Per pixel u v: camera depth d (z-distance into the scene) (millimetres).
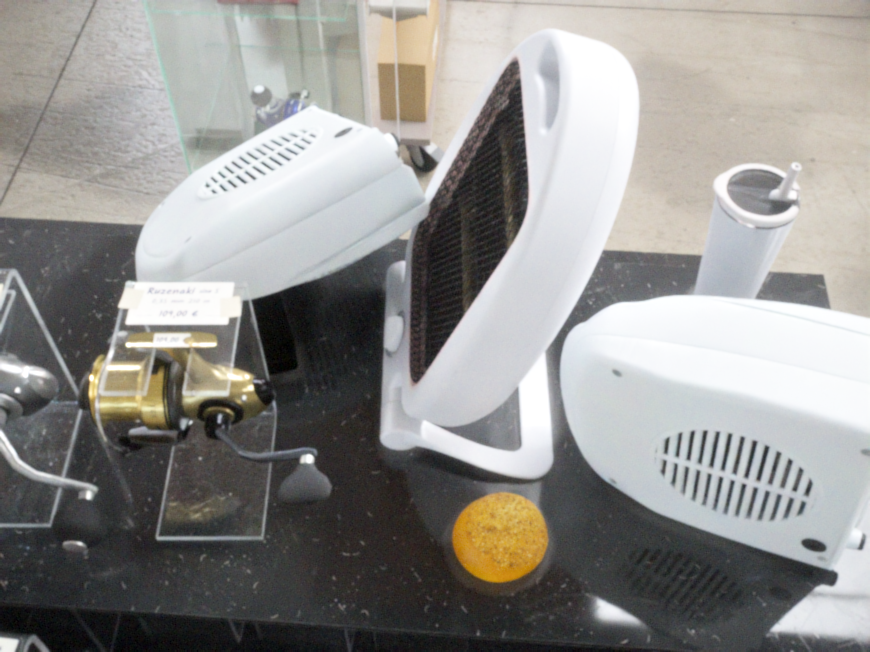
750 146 2561
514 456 854
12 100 2673
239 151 968
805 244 2356
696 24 2873
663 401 701
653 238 2368
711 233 872
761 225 821
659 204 2436
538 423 876
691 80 2721
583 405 776
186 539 816
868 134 2588
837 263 2320
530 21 2882
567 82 642
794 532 761
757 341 688
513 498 804
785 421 659
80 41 2827
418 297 843
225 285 733
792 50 2799
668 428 723
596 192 642
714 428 698
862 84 2710
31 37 2838
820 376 665
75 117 2631
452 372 728
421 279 891
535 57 706
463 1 2941
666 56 2784
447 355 740
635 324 722
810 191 2463
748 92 2690
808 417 649
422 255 862
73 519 728
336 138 857
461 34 2846
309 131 916
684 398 686
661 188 2470
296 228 833
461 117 2630
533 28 2862
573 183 638
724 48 2805
